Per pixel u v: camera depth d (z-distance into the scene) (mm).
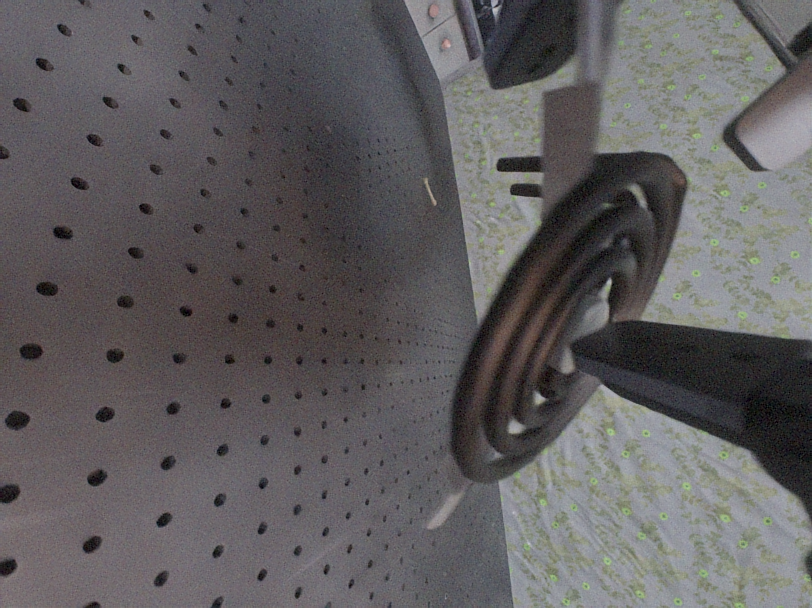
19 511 73
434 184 601
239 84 186
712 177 517
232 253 162
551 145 57
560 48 56
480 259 750
